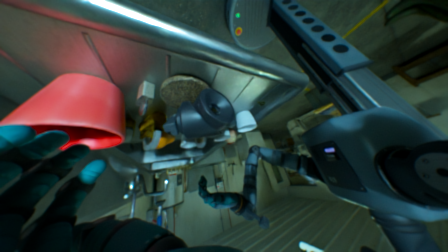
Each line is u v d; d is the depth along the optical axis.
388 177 0.203
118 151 0.490
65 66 0.154
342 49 0.397
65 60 0.148
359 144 0.242
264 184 3.700
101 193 0.432
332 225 2.000
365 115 0.269
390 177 0.198
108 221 0.076
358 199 0.261
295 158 0.485
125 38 0.129
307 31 0.469
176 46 0.141
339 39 0.419
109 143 0.199
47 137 0.072
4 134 0.052
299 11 0.537
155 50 0.160
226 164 3.473
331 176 0.324
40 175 0.072
